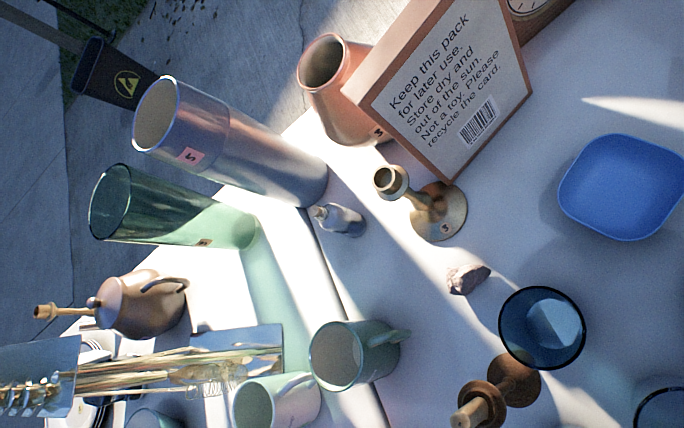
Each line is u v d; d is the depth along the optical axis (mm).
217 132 428
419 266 501
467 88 384
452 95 377
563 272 412
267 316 621
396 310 505
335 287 576
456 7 306
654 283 370
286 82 1865
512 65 404
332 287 573
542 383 402
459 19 316
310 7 1887
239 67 2098
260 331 618
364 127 475
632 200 388
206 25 2375
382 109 332
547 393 397
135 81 2385
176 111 389
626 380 366
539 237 432
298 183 554
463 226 481
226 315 671
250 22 2131
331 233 587
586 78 440
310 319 575
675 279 362
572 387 387
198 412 660
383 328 483
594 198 406
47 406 371
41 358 398
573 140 434
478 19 329
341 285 558
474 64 366
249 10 2161
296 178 547
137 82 2396
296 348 578
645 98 405
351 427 505
